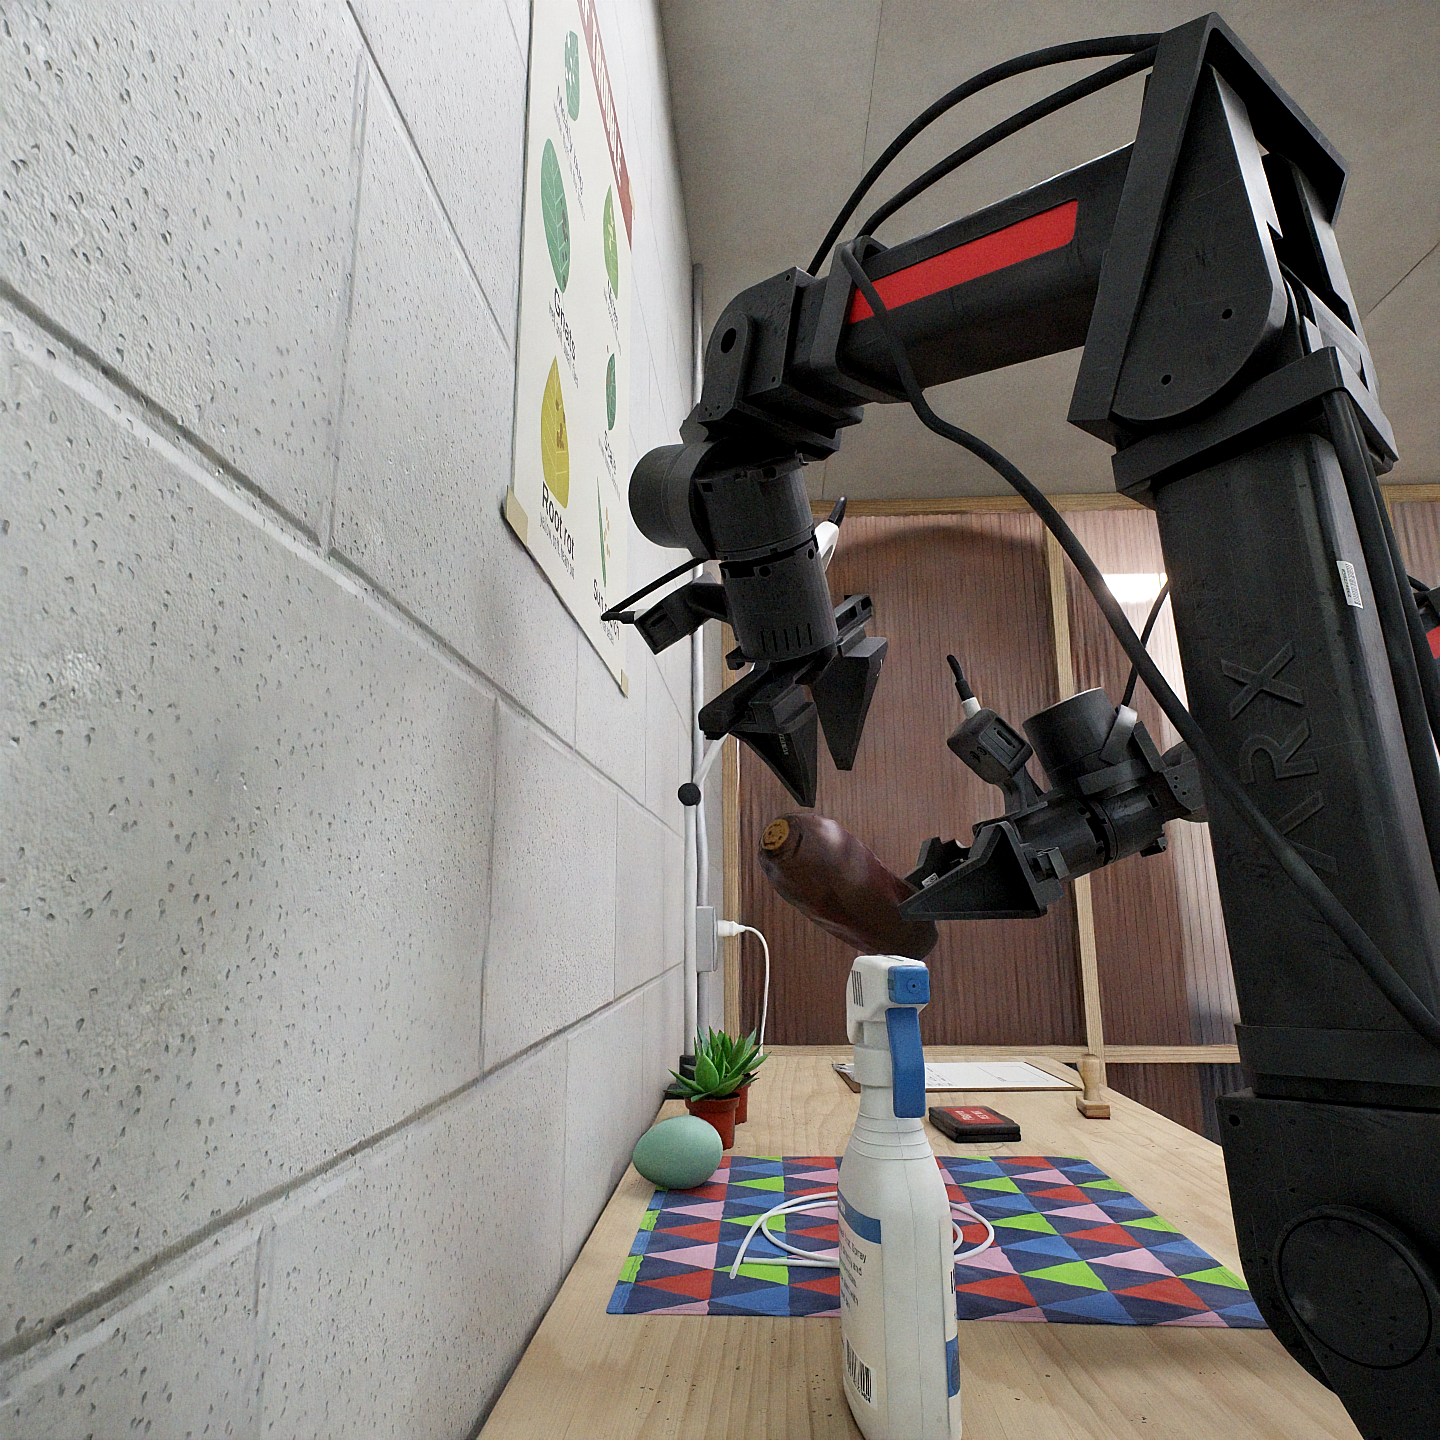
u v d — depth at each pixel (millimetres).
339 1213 317
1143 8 1432
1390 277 2047
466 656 461
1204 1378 485
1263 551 273
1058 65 1528
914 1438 412
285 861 286
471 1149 456
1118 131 1658
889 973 445
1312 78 1555
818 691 586
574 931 703
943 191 1795
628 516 1016
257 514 273
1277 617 268
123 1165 212
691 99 1588
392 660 370
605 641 841
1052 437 2733
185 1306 234
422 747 400
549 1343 530
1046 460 2873
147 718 223
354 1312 327
